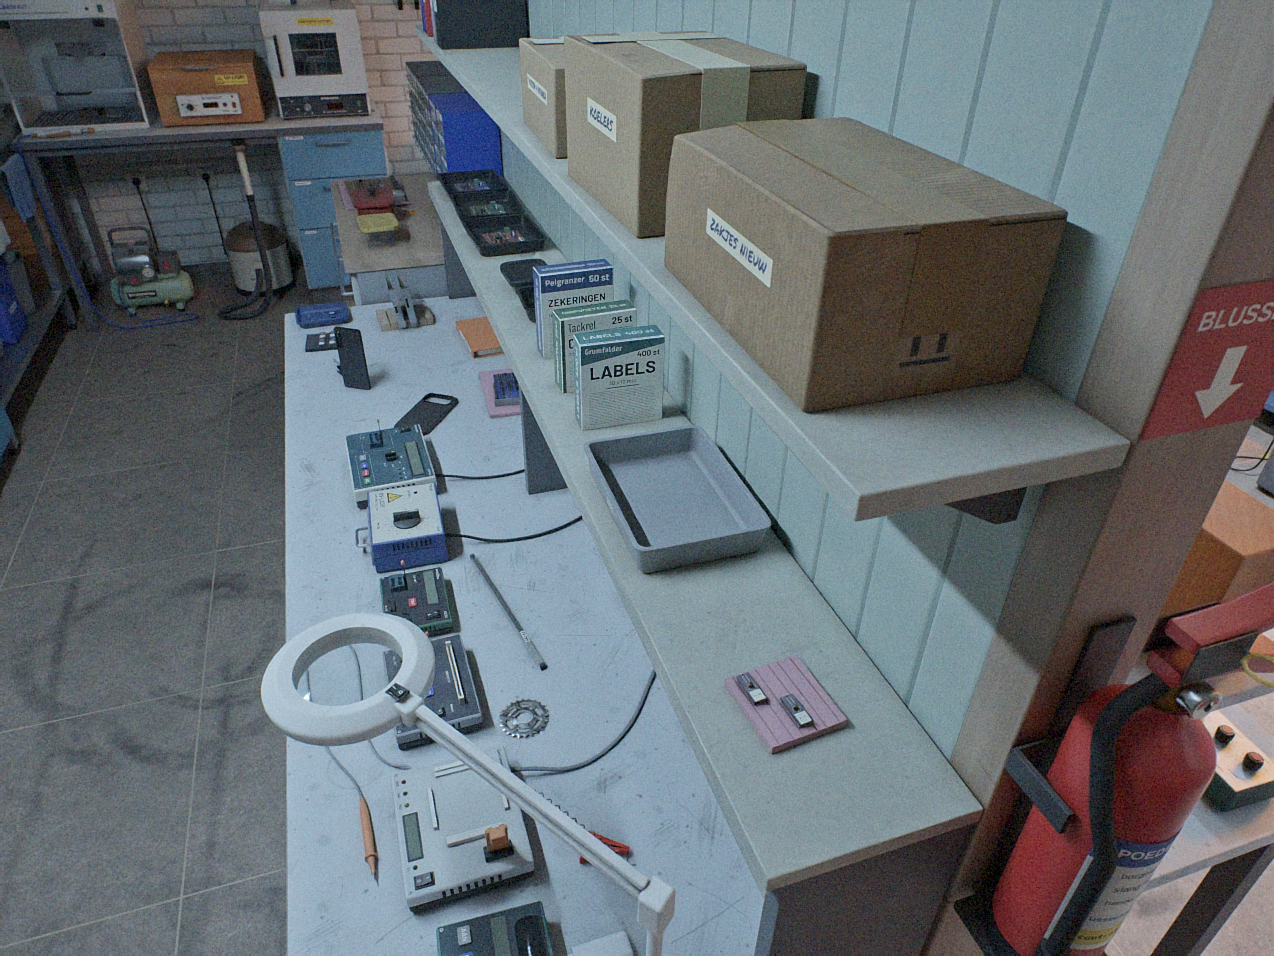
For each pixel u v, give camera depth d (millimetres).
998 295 555
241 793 2003
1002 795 751
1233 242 472
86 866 1849
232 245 4274
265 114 4042
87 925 1744
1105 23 513
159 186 4361
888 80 716
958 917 870
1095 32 521
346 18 3768
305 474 1750
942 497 509
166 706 2211
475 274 1782
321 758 1180
